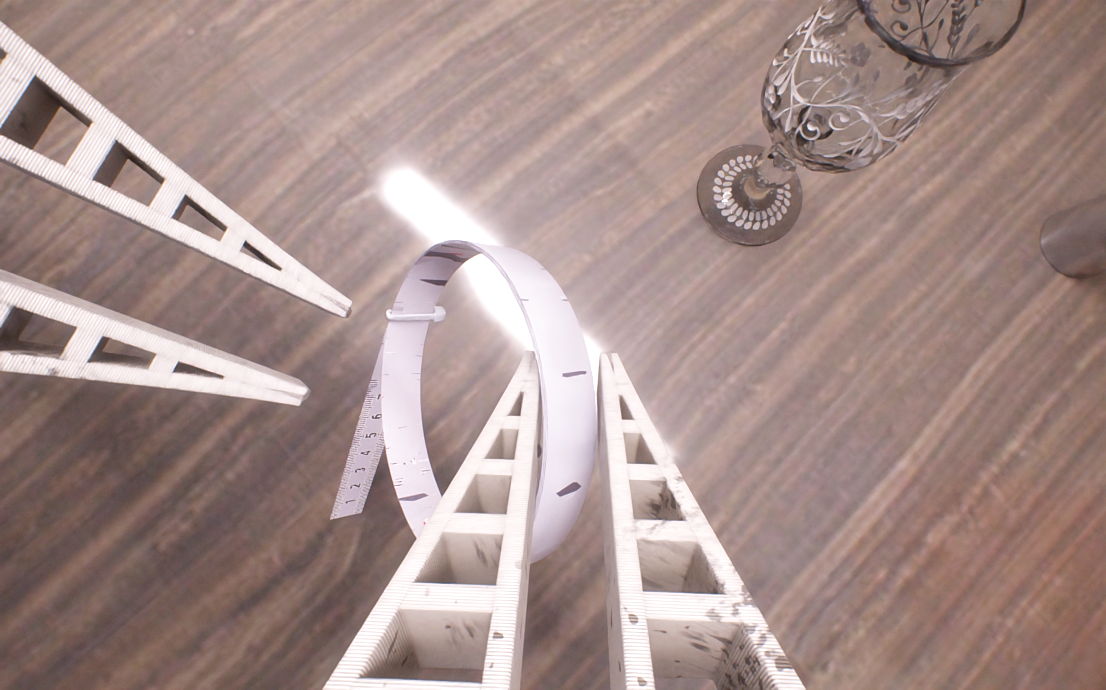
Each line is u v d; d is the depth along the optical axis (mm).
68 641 224
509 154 260
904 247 261
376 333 246
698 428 245
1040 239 264
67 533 230
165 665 224
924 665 234
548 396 87
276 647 226
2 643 223
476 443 80
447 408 243
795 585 237
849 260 259
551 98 265
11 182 250
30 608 225
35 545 229
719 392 248
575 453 92
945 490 245
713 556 63
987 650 236
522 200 257
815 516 242
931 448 248
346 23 267
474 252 124
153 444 236
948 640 236
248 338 244
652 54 271
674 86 269
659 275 255
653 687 50
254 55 263
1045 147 271
